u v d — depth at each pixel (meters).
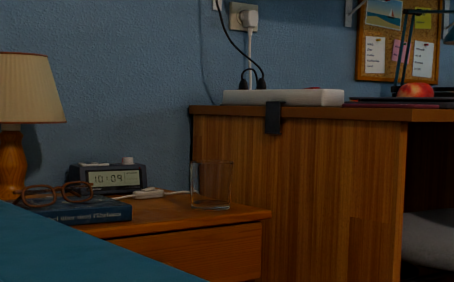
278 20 1.617
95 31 1.328
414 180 1.717
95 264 0.273
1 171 1.097
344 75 1.773
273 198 1.266
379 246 1.069
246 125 1.322
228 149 1.370
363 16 1.782
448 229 1.178
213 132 1.408
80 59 1.313
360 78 1.795
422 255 1.083
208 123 1.421
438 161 1.660
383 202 1.060
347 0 1.751
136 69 1.391
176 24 1.441
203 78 1.496
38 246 0.305
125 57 1.373
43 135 1.280
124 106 1.381
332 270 1.151
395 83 1.774
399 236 1.051
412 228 1.192
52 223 0.364
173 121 1.457
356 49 1.788
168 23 1.429
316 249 1.180
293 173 1.220
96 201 1.019
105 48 1.344
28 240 0.318
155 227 0.980
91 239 0.323
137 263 0.276
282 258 1.251
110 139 1.368
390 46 1.865
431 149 1.675
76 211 0.945
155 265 0.273
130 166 1.293
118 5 1.354
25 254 0.289
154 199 1.222
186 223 1.013
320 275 1.174
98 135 1.351
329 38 1.728
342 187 1.128
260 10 1.580
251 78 1.539
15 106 1.038
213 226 1.061
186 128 1.480
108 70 1.352
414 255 1.095
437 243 1.098
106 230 0.932
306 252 1.200
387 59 1.862
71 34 1.298
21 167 1.106
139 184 1.295
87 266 0.269
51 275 0.254
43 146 1.282
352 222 1.112
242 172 1.336
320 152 1.165
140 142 1.411
